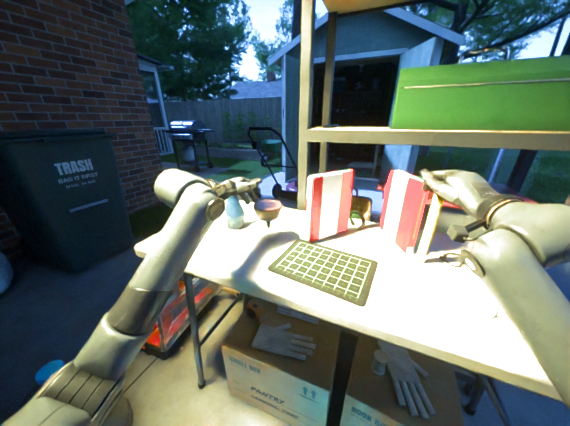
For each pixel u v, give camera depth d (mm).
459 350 357
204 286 1208
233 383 882
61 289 1510
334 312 432
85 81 2059
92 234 1677
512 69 603
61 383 293
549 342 258
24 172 1286
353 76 5974
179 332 1075
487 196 374
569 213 269
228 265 561
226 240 676
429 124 708
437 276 518
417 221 564
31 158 1300
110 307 1363
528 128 621
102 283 1564
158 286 347
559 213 274
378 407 633
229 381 889
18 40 1660
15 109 1699
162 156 6714
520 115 618
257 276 521
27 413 241
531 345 276
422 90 684
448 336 375
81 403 289
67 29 1894
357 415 675
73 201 1527
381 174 3918
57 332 1205
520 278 271
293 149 3978
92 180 1605
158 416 862
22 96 1721
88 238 1658
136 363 1050
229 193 501
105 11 2116
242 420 849
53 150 1381
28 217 1452
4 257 1505
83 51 2013
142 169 2686
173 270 356
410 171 3813
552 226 269
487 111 642
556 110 587
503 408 671
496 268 285
